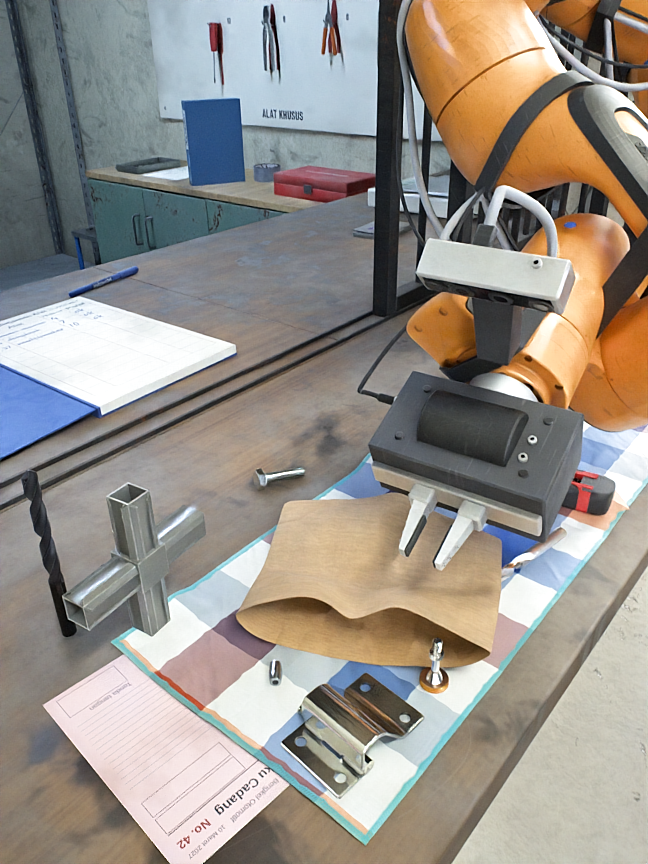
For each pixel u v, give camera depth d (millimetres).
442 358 541
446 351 532
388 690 440
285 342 943
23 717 431
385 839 363
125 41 3274
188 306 1073
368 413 765
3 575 545
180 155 3334
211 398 803
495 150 562
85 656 473
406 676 452
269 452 698
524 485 446
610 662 1714
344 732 390
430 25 579
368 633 484
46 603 518
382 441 494
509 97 550
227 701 437
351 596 496
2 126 3833
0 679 457
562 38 699
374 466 505
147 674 457
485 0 560
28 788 391
